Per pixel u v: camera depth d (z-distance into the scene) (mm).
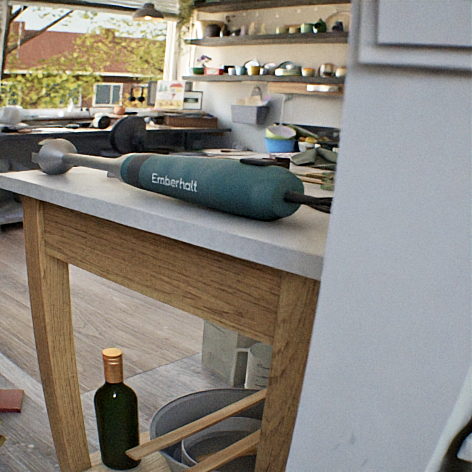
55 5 3431
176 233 482
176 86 4245
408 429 300
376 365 307
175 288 554
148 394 1509
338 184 299
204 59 4041
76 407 846
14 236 3121
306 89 3434
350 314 313
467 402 301
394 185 277
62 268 756
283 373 470
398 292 289
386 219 284
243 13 3873
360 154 286
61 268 754
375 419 315
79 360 1682
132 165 564
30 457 1149
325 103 3646
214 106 4322
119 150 3391
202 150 4287
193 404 1038
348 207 298
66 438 847
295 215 517
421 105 255
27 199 713
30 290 768
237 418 1033
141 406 1440
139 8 3939
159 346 1829
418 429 295
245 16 3898
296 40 3456
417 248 276
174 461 813
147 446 838
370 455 323
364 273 301
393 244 285
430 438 290
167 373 1644
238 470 908
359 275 303
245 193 460
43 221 711
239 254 438
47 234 710
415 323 285
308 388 346
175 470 861
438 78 245
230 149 4314
